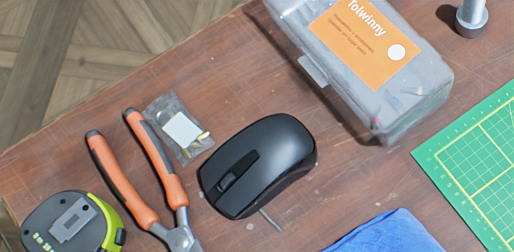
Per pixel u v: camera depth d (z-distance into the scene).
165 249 0.597
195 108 0.642
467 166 0.620
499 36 0.668
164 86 0.649
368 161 0.625
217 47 0.663
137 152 0.627
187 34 1.495
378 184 0.618
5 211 1.361
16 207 0.610
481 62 0.659
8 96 1.445
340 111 0.641
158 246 0.598
